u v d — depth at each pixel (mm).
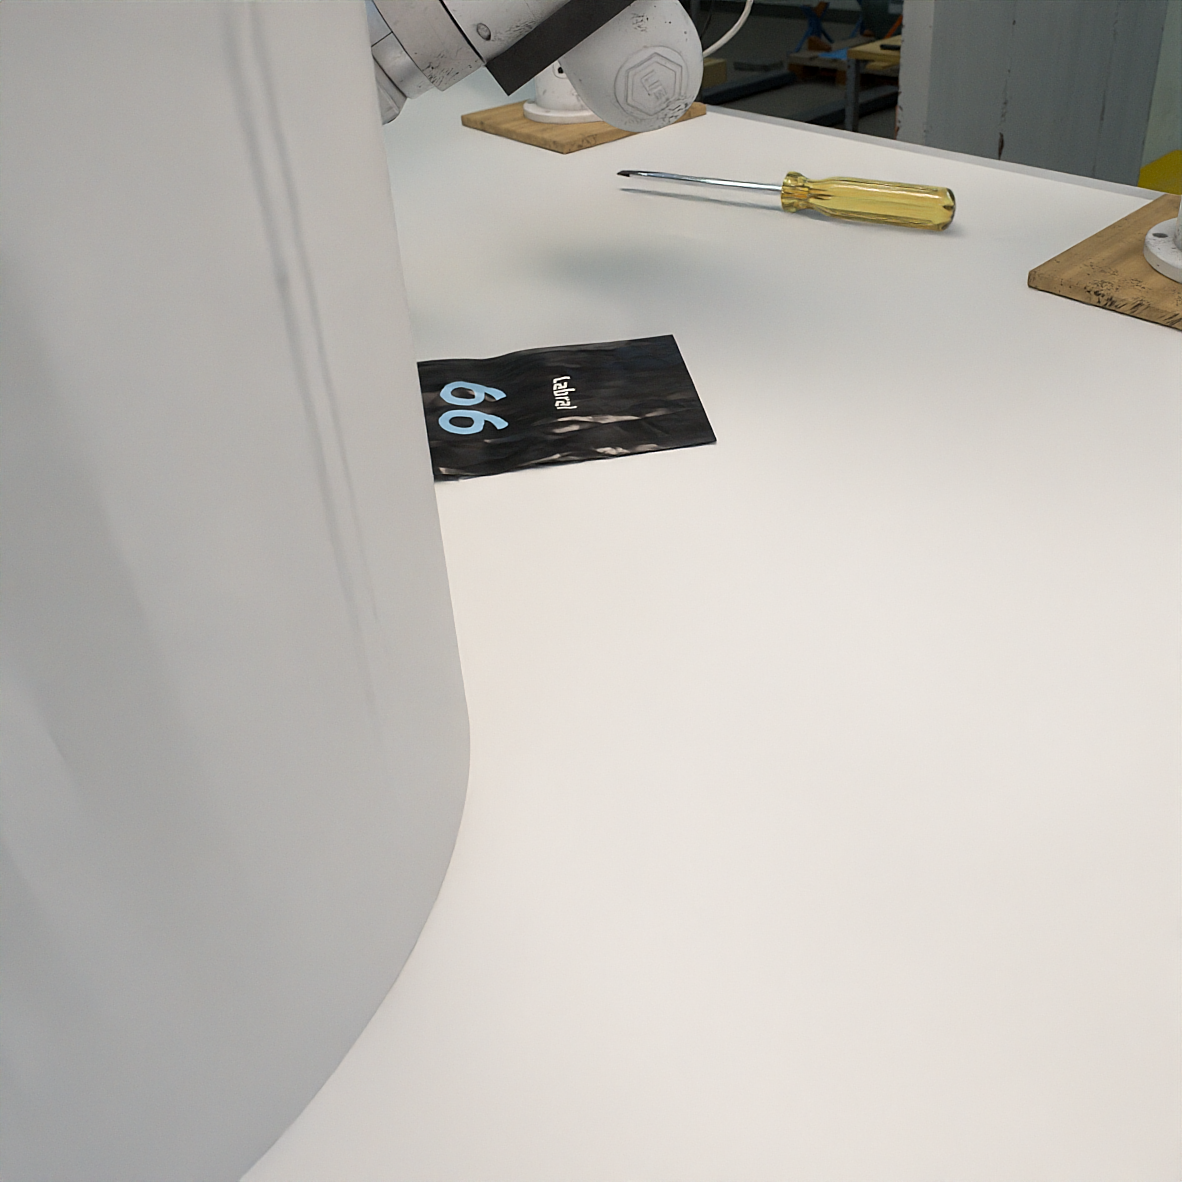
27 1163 165
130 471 144
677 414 474
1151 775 281
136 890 163
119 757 154
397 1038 228
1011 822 270
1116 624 336
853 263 639
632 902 255
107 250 134
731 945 244
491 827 278
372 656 212
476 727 311
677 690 320
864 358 520
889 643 334
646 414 475
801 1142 206
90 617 144
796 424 464
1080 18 1452
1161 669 317
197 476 155
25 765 142
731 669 327
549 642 343
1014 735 297
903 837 268
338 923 213
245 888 184
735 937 246
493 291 631
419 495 240
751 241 686
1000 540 379
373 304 205
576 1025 229
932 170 811
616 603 359
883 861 262
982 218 702
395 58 469
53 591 138
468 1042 227
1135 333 529
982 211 715
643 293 614
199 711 165
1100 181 770
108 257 134
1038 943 240
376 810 221
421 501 242
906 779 285
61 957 156
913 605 350
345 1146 209
